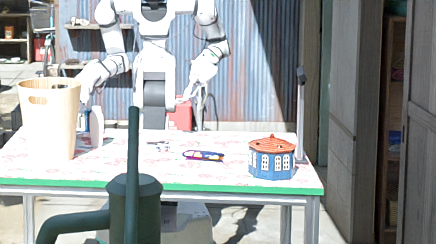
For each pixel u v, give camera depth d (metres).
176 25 5.496
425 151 2.776
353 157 3.934
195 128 5.464
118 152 2.977
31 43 10.269
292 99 5.486
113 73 3.399
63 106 2.782
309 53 5.312
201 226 3.423
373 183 3.942
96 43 5.577
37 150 2.827
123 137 3.202
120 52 3.561
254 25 5.439
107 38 3.510
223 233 4.196
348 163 4.019
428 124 2.722
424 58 2.786
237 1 5.428
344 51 4.104
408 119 2.951
